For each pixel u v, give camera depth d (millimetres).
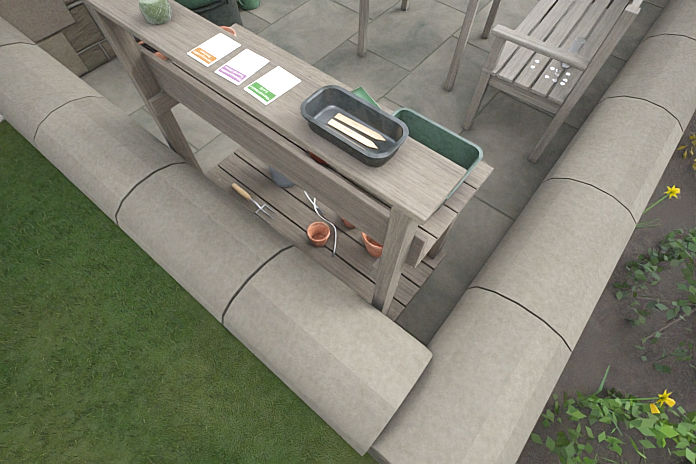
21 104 1575
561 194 1363
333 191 1020
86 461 1472
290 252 1260
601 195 1339
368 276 1642
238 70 915
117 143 1447
